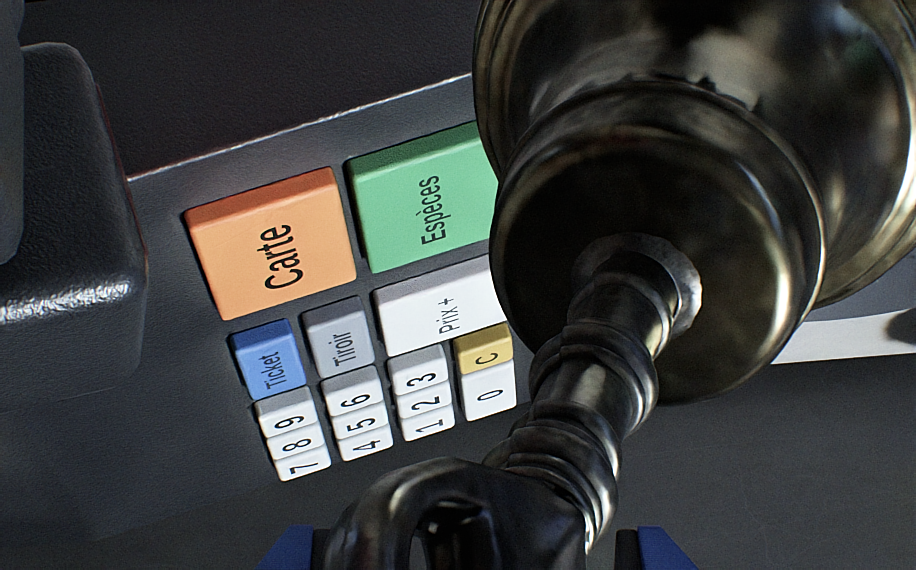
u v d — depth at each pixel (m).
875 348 0.962
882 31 0.298
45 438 0.781
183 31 0.659
